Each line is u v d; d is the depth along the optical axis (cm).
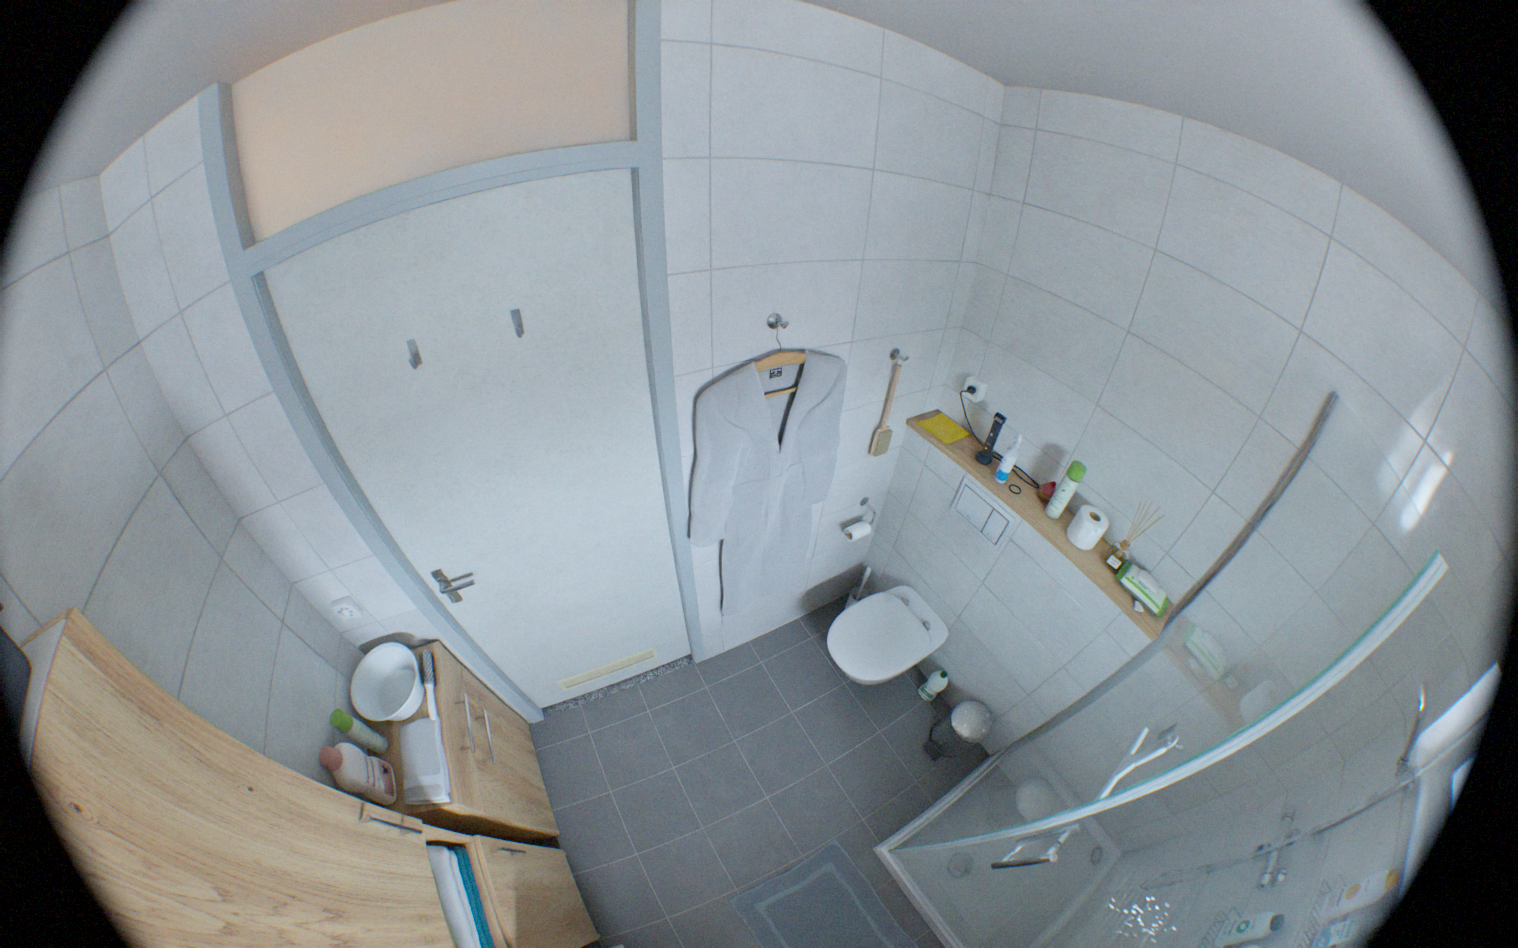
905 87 76.9
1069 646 112.5
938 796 144.2
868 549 211.5
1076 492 117.6
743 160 76.3
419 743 81.8
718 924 105.7
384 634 99.0
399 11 28.6
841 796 148.3
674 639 185.5
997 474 130.6
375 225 52.7
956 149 94.6
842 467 157.9
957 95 82.7
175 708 14.6
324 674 73.8
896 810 141.5
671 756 161.6
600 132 64.6
